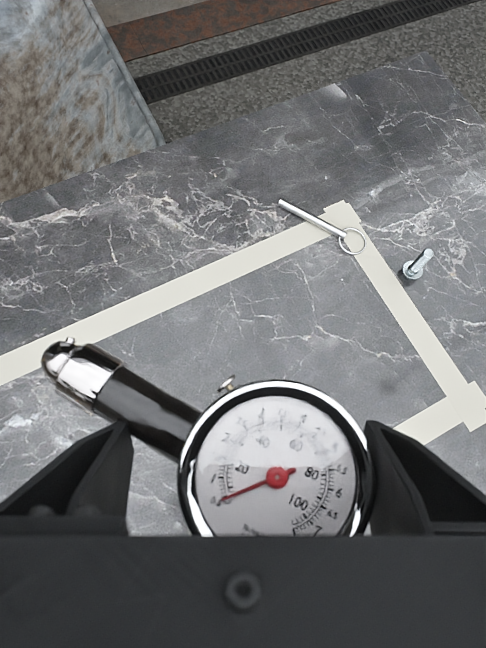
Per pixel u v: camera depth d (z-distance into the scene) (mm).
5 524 75
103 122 905
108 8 1747
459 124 622
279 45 1755
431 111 626
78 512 78
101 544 69
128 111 869
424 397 491
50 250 513
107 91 898
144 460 447
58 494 124
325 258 537
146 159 563
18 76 1024
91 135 923
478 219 573
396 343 509
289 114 605
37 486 116
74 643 58
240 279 520
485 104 1742
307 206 559
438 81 645
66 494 126
